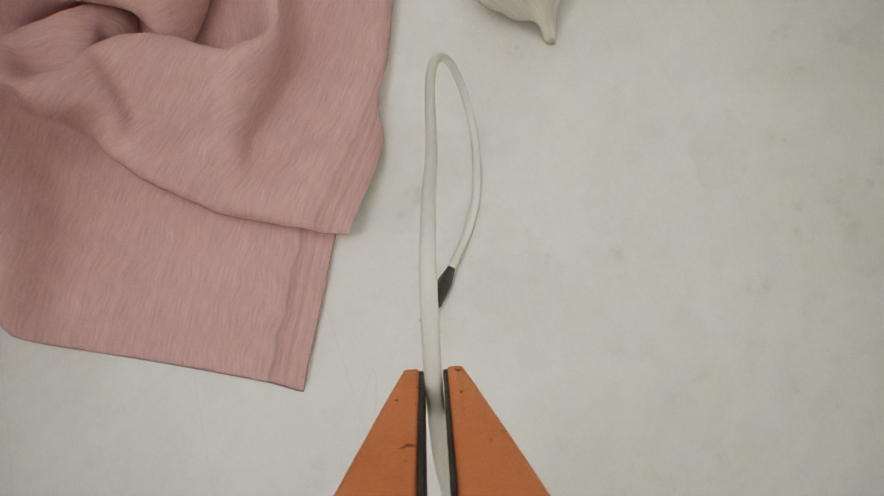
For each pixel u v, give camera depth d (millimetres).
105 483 351
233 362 360
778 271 356
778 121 382
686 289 357
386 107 405
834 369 338
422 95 405
